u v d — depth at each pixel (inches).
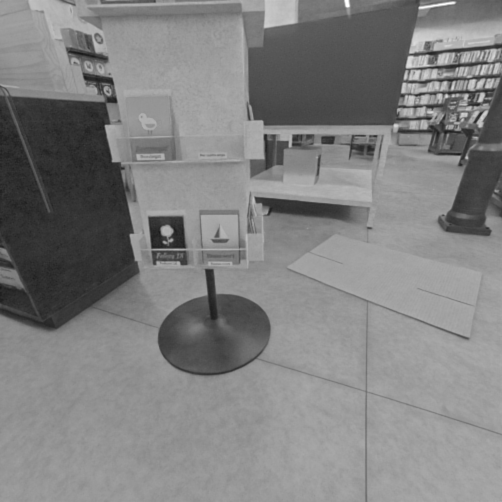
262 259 32.46
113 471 27.10
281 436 29.73
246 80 29.30
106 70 183.75
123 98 25.20
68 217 44.36
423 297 51.52
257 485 25.82
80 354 40.75
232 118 25.68
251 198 38.41
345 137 331.46
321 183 101.54
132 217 98.24
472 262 63.91
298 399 33.63
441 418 31.23
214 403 33.36
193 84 24.51
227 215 29.80
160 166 27.92
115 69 24.19
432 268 61.23
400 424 30.67
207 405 33.14
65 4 159.01
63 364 39.13
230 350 39.91
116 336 44.06
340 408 32.47
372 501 24.67
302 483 25.90
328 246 72.53
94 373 37.62
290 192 90.04
